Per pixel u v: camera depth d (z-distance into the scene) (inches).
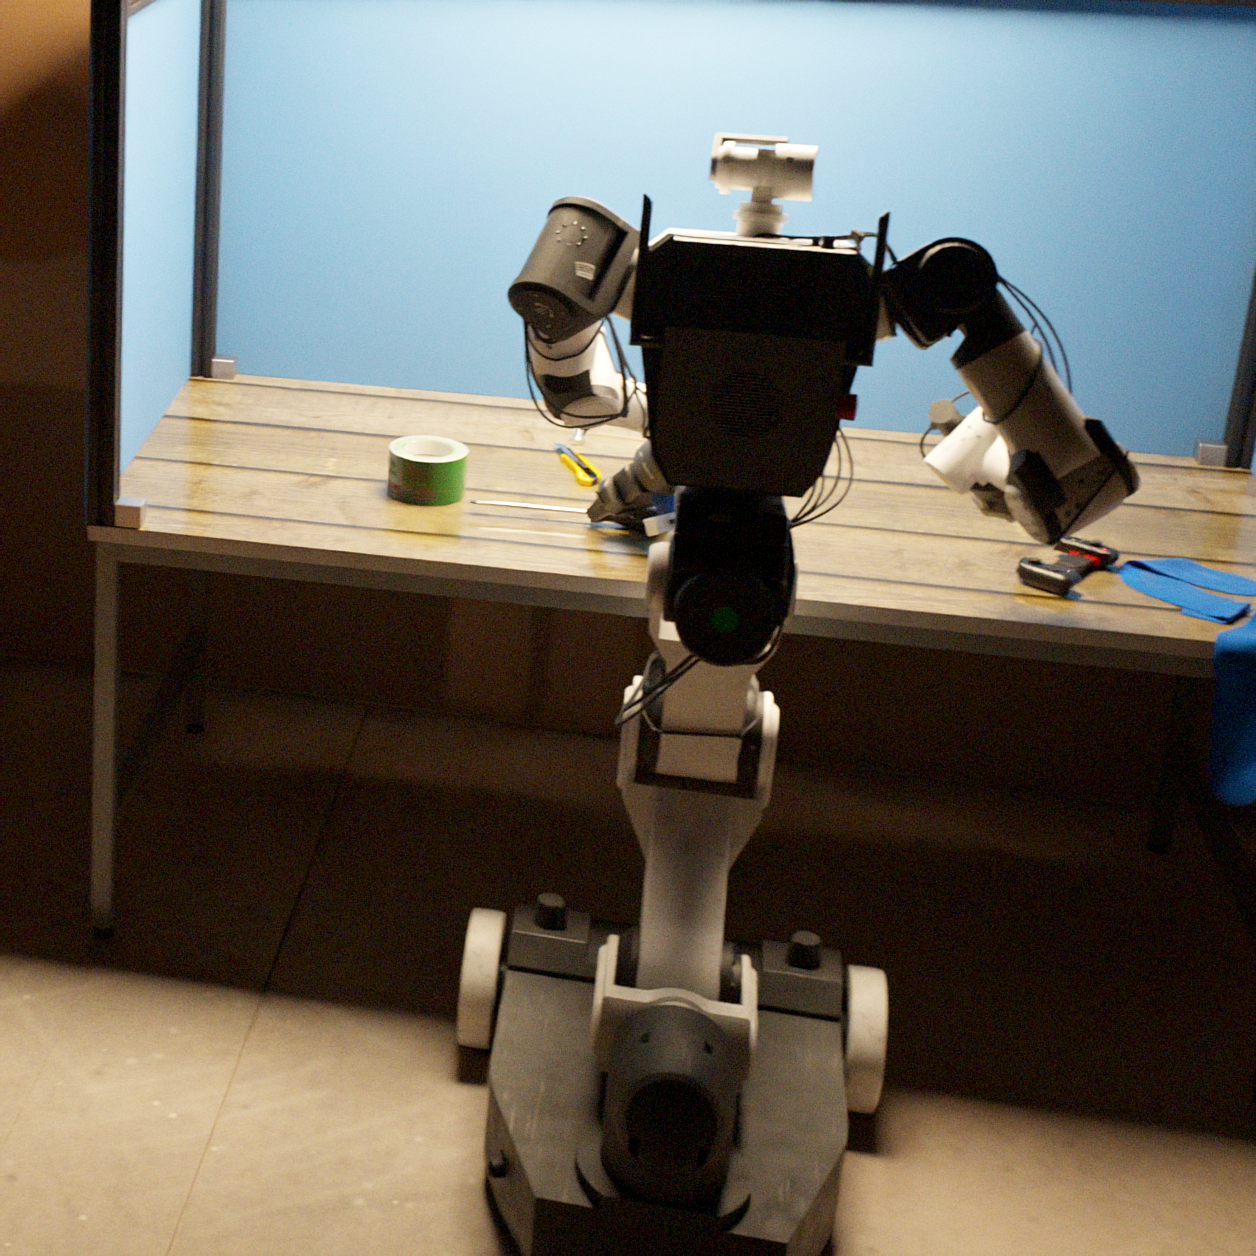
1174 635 113.01
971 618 114.97
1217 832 132.51
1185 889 142.23
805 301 98.78
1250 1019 128.34
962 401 141.86
